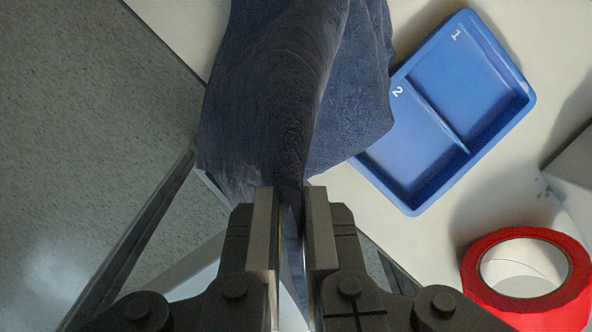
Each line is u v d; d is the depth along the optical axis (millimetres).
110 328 61
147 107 1141
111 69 1097
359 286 73
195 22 278
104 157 1173
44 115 1113
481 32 274
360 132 268
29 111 1104
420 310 70
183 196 1236
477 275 310
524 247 339
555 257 314
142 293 70
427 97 307
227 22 280
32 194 1185
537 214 357
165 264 1305
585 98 326
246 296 71
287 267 139
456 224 350
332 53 193
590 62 316
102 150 1165
